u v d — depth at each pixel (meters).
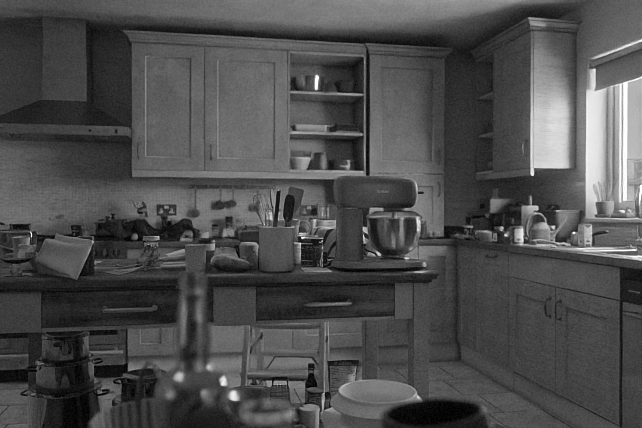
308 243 2.289
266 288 2.102
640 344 2.581
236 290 2.083
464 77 5.053
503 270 3.735
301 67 4.762
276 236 2.108
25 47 4.373
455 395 3.637
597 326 2.860
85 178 4.458
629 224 3.494
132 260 2.611
